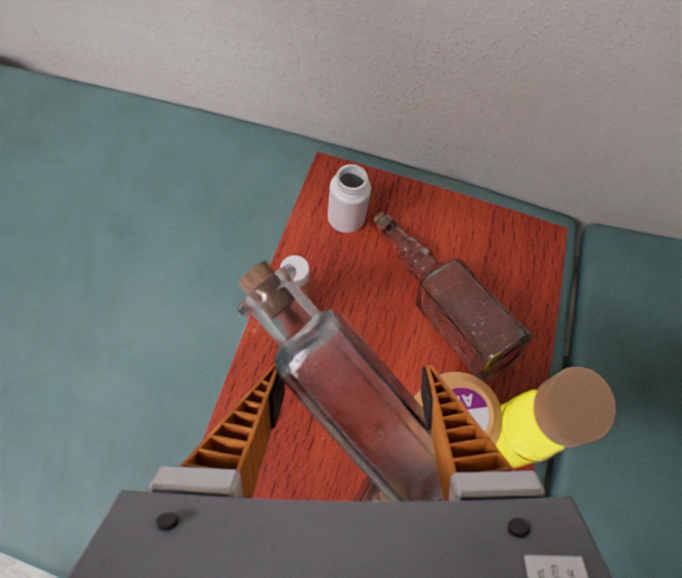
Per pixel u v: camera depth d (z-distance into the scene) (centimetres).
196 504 14.8
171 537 13.5
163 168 68.7
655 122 58.1
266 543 13.4
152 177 68.0
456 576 12.2
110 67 77.1
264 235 65.7
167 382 57.3
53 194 65.8
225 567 12.5
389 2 55.3
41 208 64.8
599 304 65.0
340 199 60.3
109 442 54.0
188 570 12.4
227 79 73.4
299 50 65.2
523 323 63.4
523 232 68.8
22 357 56.8
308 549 13.2
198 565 12.6
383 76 65.4
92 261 62.4
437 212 68.9
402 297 63.5
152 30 68.0
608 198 72.2
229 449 19.4
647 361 60.6
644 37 49.3
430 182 71.1
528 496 15.6
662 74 52.3
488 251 67.1
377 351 60.5
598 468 56.0
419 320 62.5
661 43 49.2
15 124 70.2
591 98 58.4
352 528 14.0
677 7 45.4
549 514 14.2
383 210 68.3
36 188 66.0
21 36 75.2
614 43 51.1
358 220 64.2
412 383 59.3
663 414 57.4
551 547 13.0
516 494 15.7
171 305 61.0
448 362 60.7
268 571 12.5
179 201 66.8
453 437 19.9
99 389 56.2
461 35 56.5
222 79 73.6
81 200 65.8
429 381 24.0
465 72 61.0
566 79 57.3
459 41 57.3
